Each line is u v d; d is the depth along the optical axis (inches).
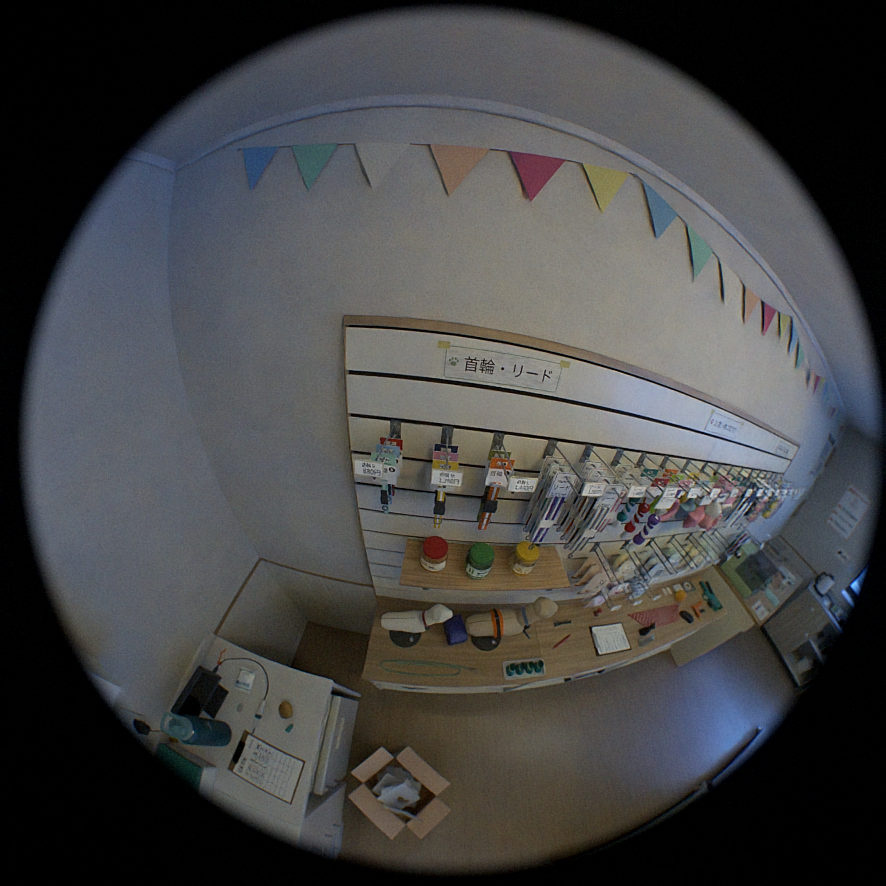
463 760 25.41
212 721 8.60
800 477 28.22
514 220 12.93
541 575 24.14
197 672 11.59
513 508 24.86
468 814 14.00
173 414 17.11
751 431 20.06
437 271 14.95
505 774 22.20
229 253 12.49
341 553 31.01
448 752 26.97
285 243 12.98
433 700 37.86
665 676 36.66
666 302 14.81
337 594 38.40
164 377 15.16
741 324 14.33
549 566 25.34
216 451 22.54
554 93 5.63
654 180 9.46
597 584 25.96
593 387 18.25
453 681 26.56
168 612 13.33
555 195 11.66
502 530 26.64
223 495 26.15
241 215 10.99
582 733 28.70
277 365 17.96
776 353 14.89
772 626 30.58
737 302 13.29
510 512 25.16
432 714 34.77
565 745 26.78
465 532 26.72
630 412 19.29
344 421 20.78
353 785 17.14
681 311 14.98
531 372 17.73
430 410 19.41
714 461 22.46
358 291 15.47
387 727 30.56
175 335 15.22
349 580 35.13
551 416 19.63
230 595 25.02
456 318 16.67
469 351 17.03
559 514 25.57
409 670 27.38
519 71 4.45
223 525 25.79
